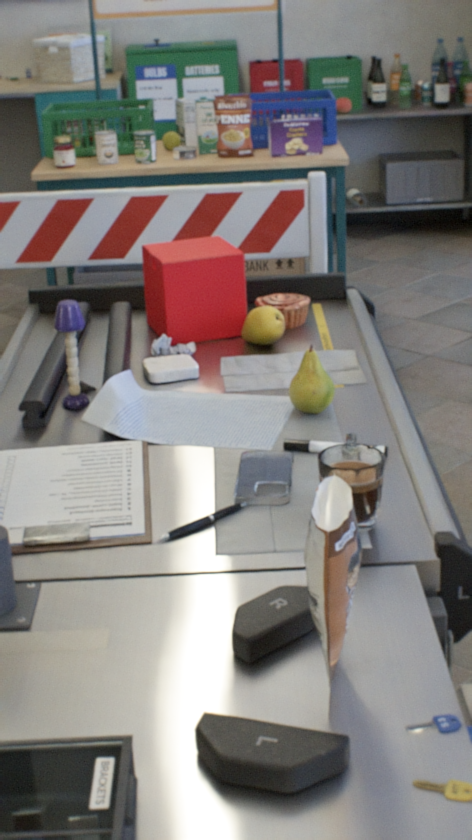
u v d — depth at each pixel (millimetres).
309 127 4290
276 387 1913
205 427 1771
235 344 2130
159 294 2132
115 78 6091
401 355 4630
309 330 2186
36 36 6311
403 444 1636
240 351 2092
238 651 1195
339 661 1187
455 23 6320
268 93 4701
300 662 1189
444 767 1031
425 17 6307
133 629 1260
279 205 2852
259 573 1358
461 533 1487
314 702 1126
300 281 2349
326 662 1088
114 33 6312
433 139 6542
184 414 1824
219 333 2155
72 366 1854
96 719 1117
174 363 1985
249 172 4272
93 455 1681
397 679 1154
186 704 1132
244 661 1195
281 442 1706
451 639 1330
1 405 1898
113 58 6359
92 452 1691
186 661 1200
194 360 2059
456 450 3772
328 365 1994
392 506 1500
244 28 6313
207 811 993
